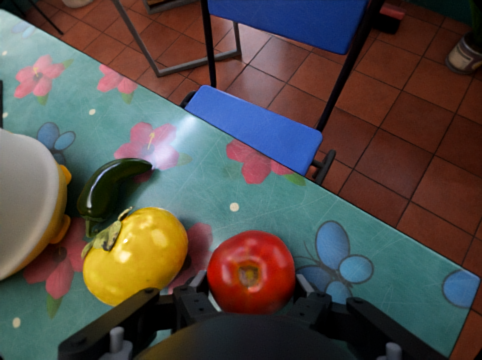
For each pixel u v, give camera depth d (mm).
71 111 280
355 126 1046
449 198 899
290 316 93
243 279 147
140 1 1519
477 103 1018
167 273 152
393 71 1122
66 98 288
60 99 289
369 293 182
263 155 233
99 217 207
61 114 280
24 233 183
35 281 215
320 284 188
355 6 344
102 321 94
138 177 239
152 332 120
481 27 909
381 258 189
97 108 277
